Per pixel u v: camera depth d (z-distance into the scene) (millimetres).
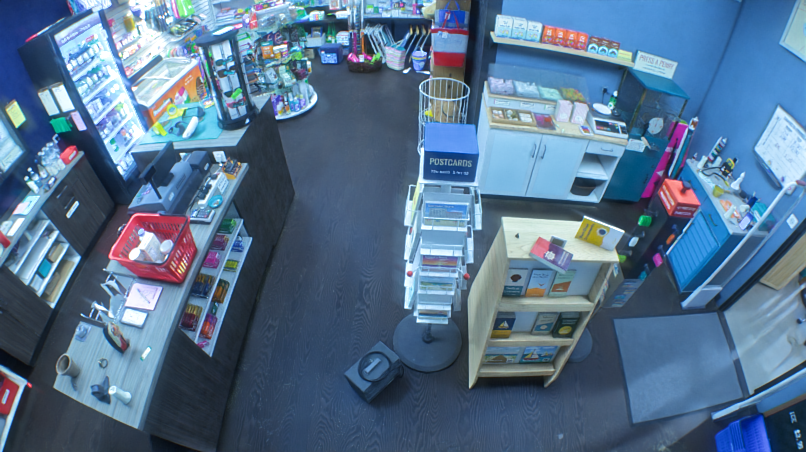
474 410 2074
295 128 4122
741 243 1833
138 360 1293
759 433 1448
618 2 2172
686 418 1858
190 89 4103
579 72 2731
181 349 1532
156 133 2268
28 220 1927
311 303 2587
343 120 4213
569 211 3239
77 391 1125
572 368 2231
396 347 2351
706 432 1751
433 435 1969
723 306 2379
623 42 2430
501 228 1639
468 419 2035
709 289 2263
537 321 1804
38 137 2211
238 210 2207
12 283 1745
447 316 1858
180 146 2148
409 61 5377
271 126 2654
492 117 2648
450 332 2415
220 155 2158
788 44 1431
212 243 1880
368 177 3509
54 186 2219
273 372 2213
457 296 1974
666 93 2297
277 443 1887
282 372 2218
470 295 2497
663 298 2567
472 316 2330
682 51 2344
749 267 2098
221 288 2054
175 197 1867
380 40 5161
